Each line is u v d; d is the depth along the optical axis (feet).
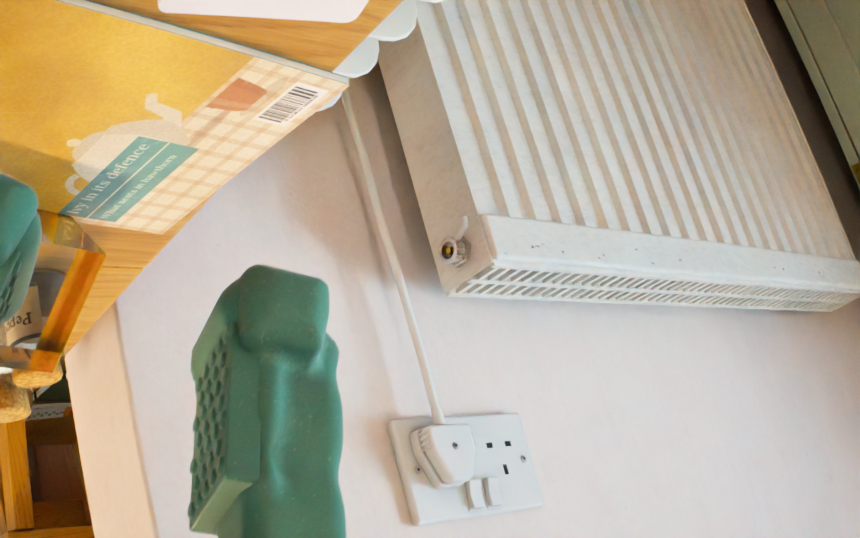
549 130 3.414
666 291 3.640
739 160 4.204
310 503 0.546
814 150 5.655
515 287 3.179
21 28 1.386
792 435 4.220
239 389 0.564
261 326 0.573
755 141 4.387
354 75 2.636
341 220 3.112
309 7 0.906
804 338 4.636
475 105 3.199
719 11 4.779
